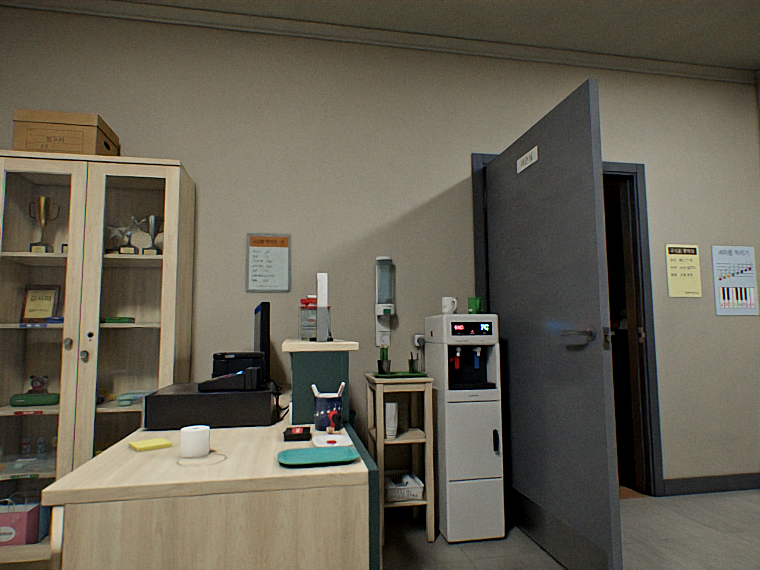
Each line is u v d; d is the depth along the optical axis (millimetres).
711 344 3136
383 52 2901
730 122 3328
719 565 2090
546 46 3043
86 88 2568
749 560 2133
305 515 909
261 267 2646
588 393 1908
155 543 857
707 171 3255
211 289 2591
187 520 870
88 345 2121
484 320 2439
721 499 2902
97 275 2154
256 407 1382
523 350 2444
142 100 2616
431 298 2814
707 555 2183
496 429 2398
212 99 2686
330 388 1430
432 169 2890
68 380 2094
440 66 2962
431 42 2936
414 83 2919
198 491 878
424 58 2947
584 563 1921
